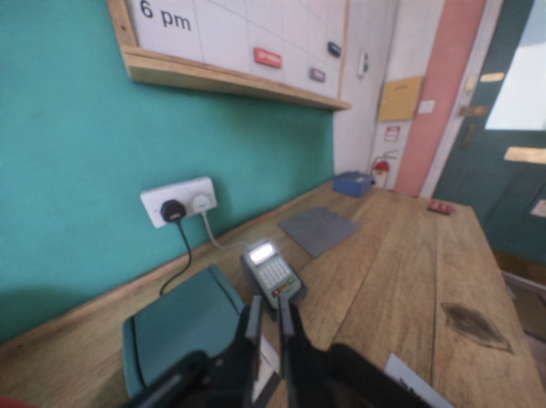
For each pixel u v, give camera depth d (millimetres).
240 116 409
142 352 145
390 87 1102
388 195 751
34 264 218
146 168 296
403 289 304
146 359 140
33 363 200
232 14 311
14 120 173
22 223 200
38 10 158
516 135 799
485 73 808
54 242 230
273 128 504
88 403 170
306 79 532
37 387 177
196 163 363
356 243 440
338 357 56
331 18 531
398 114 1123
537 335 670
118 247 297
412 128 1148
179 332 163
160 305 189
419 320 250
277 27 394
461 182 1050
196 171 368
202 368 51
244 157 456
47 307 239
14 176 185
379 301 285
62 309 255
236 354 57
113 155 256
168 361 143
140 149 281
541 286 877
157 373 135
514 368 181
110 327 254
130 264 320
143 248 331
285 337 68
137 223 310
